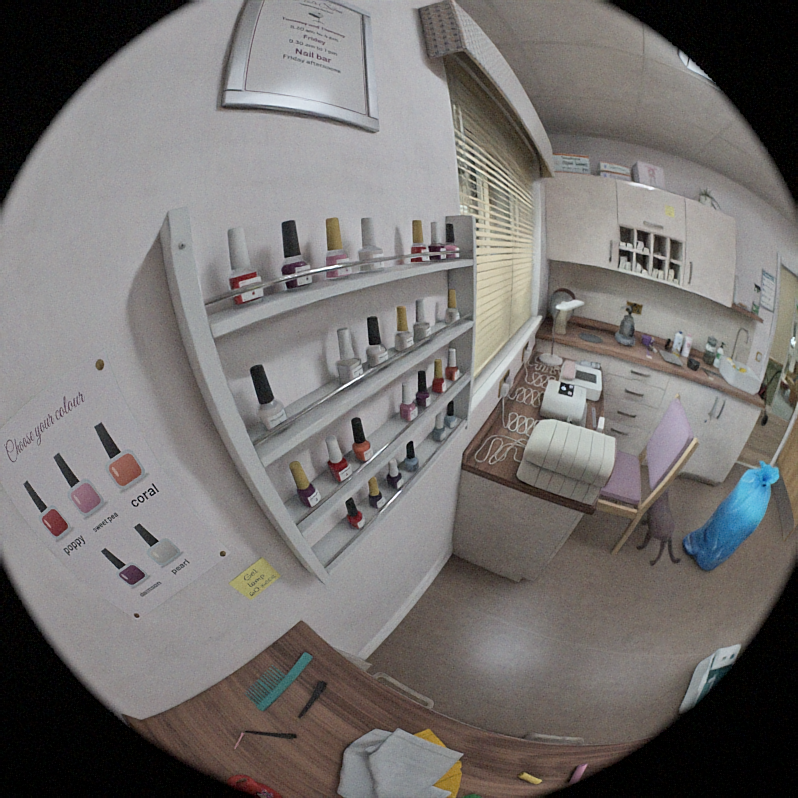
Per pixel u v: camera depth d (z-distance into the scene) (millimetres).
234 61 91
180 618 198
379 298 413
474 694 598
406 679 712
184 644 190
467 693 610
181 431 215
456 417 727
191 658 192
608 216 1236
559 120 1043
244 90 130
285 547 363
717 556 523
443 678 702
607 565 1023
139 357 167
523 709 455
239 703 190
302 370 331
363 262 287
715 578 488
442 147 431
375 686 289
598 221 1302
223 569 269
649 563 904
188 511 225
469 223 481
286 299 222
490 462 958
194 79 80
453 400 709
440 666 763
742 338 886
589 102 673
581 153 1258
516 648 776
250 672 275
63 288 83
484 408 1049
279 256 262
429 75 318
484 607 1018
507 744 120
